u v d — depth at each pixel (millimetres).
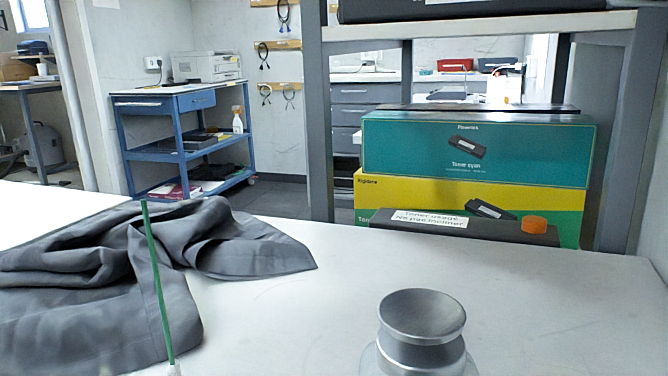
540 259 418
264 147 3704
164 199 2945
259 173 3788
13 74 4095
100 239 448
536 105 741
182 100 2741
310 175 551
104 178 2931
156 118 3276
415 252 441
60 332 307
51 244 394
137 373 291
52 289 394
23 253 397
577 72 877
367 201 726
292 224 522
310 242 473
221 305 364
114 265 388
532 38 2170
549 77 1339
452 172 665
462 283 382
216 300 371
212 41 3570
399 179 694
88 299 376
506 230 560
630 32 407
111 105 2883
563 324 323
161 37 3263
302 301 365
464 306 349
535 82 1809
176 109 2706
